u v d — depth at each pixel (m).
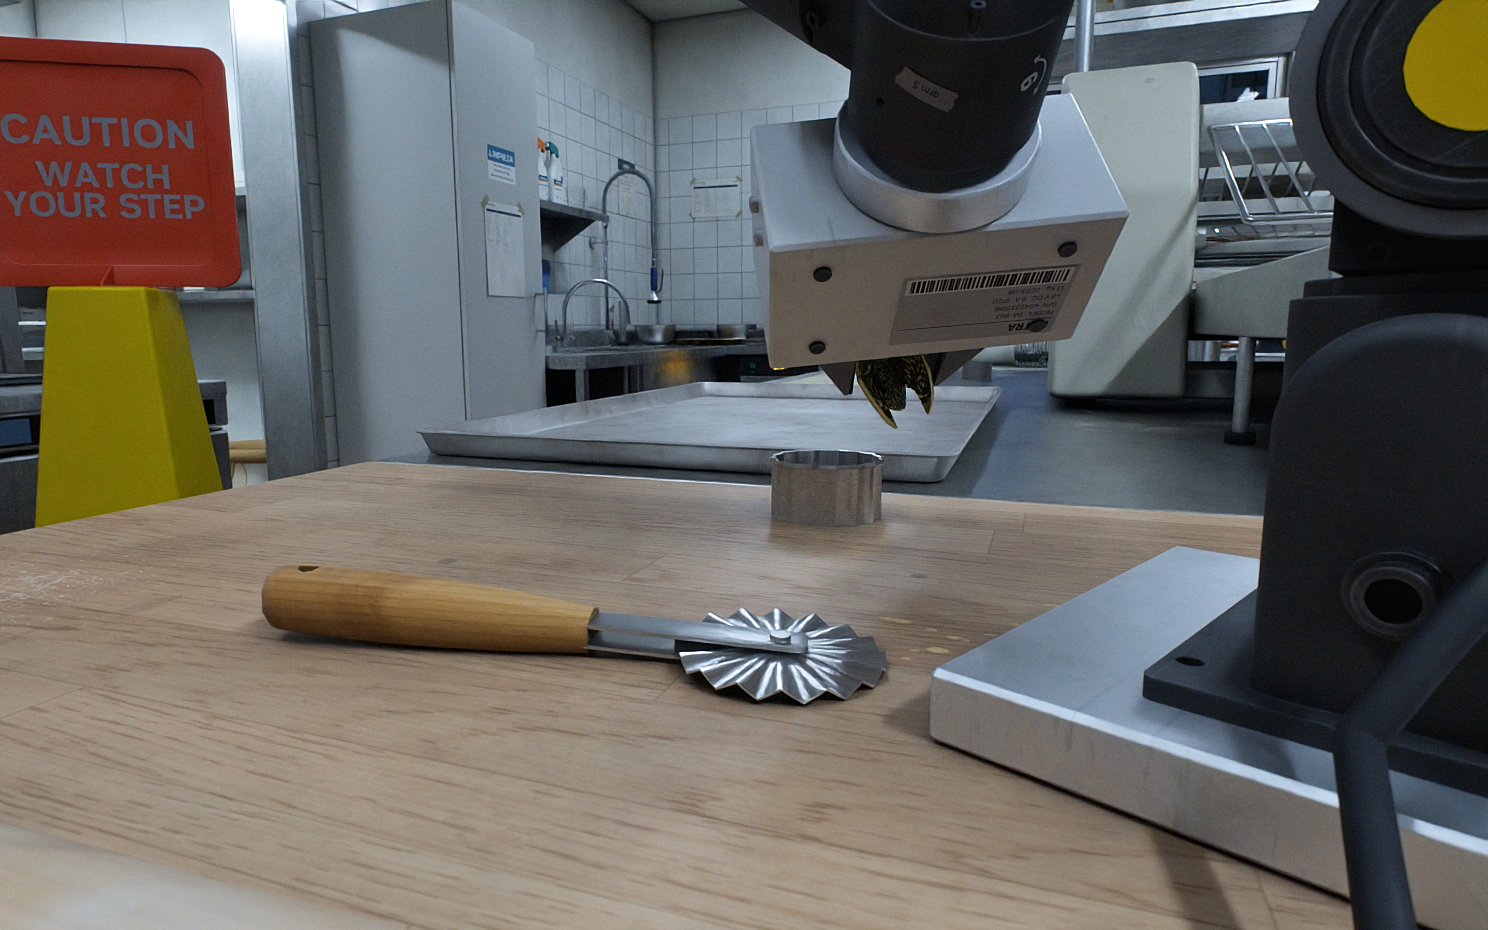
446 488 0.521
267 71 2.685
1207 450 0.654
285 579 0.261
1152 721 0.169
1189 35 1.772
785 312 0.304
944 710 0.195
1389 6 0.155
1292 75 0.166
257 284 2.815
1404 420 0.149
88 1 3.597
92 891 0.073
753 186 0.321
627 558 0.360
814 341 0.319
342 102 2.717
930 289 0.299
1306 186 1.833
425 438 0.652
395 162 2.674
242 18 2.693
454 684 0.234
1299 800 0.145
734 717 0.212
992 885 0.148
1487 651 0.144
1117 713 0.173
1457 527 0.145
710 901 0.144
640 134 4.920
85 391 0.902
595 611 0.256
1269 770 0.150
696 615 0.288
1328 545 0.158
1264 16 1.668
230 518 0.442
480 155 2.687
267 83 2.691
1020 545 0.376
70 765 0.192
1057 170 0.289
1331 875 0.143
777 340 0.317
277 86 2.679
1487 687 0.144
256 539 0.397
